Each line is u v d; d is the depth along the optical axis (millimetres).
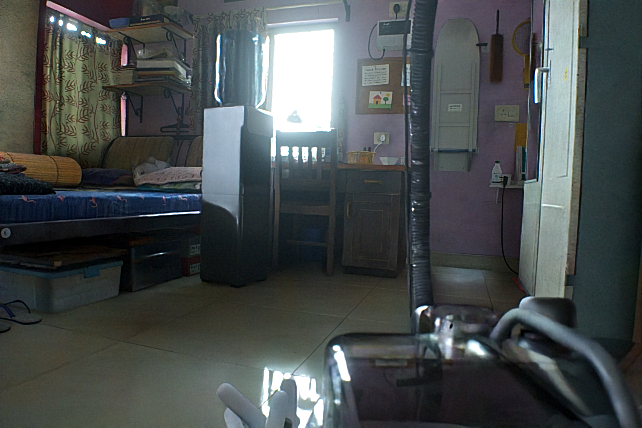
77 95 3395
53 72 3121
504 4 2906
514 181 2929
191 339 1428
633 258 1189
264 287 2232
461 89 2970
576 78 1220
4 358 1177
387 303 2007
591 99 1209
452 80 2986
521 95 2897
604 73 1195
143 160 3411
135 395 1023
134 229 1892
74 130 3325
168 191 2774
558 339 321
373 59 3159
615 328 1208
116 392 1032
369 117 3230
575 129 1225
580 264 1233
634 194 1183
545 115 1668
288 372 1205
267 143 2328
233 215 2182
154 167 3038
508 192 2946
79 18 3399
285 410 791
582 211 1227
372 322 1705
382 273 2618
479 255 3018
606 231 1209
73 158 3322
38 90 3032
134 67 3535
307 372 1210
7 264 1701
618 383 259
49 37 3125
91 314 1634
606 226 1208
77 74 3389
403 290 2288
